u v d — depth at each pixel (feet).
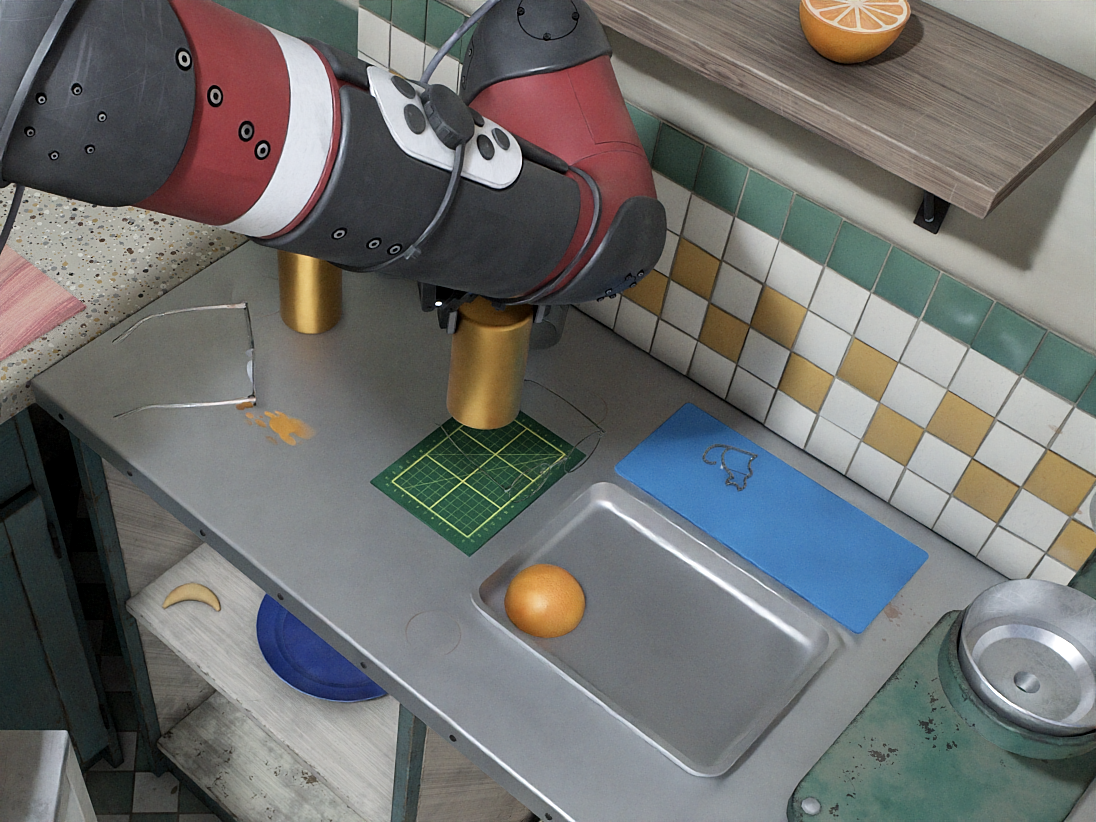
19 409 4.470
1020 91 2.972
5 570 5.081
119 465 4.298
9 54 1.554
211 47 1.723
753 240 3.944
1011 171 2.805
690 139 3.888
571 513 4.073
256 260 4.777
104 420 4.316
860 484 4.217
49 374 4.428
